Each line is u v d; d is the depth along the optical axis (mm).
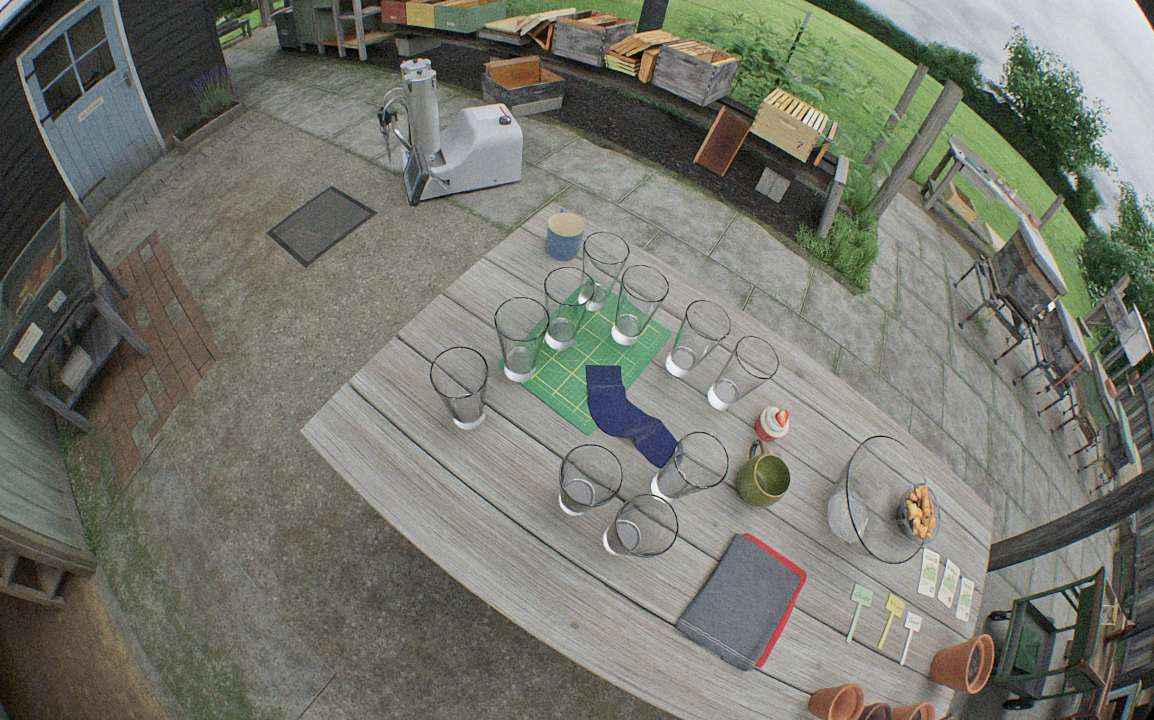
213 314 1623
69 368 1011
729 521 683
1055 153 14641
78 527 889
